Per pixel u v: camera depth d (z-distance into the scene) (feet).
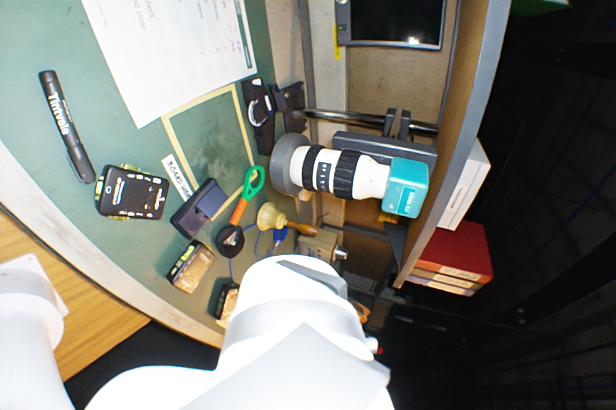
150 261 0.878
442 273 2.012
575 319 2.976
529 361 4.538
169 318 1.030
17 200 0.330
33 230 0.384
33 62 0.281
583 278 2.482
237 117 1.246
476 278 1.788
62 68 0.362
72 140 0.437
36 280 0.473
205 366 5.448
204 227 1.209
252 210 1.659
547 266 5.527
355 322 0.288
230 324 0.282
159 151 0.825
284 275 0.389
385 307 4.643
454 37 1.257
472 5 0.815
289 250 2.562
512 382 4.791
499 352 5.869
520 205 8.587
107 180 0.571
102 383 2.288
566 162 5.119
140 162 0.749
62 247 0.482
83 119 0.482
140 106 0.674
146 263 0.856
